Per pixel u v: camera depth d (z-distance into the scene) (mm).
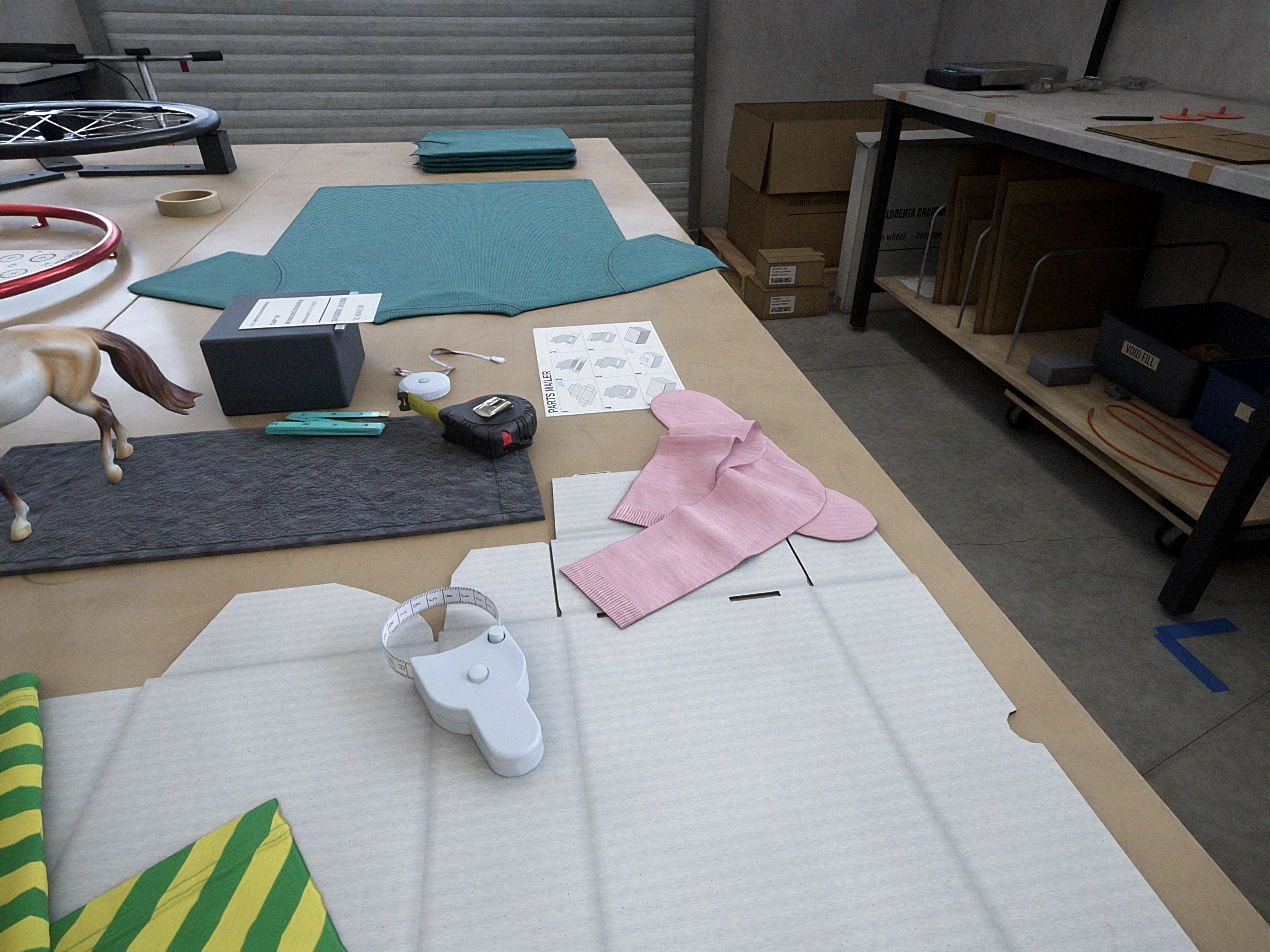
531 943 310
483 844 345
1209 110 2059
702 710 408
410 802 362
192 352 809
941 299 2716
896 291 2837
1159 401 2035
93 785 371
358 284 982
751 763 381
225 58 3217
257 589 493
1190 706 1490
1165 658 1595
